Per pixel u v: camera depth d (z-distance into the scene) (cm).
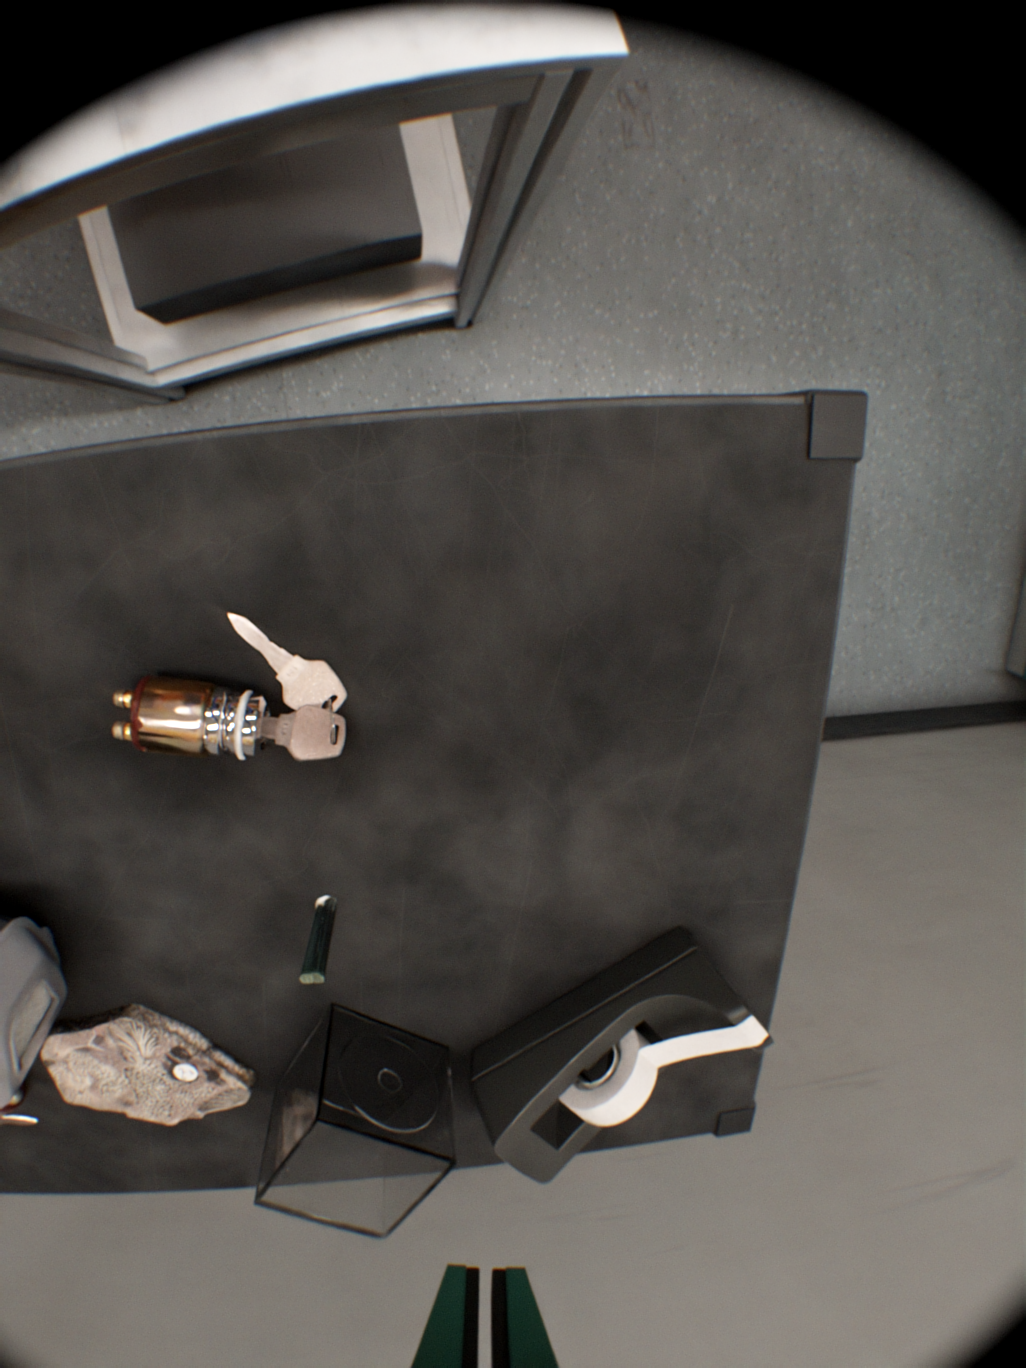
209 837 31.7
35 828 30.7
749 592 29.0
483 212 52.3
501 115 35.9
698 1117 44.0
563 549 27.6
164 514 25.6
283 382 93.2
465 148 82.1
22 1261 43.1
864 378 99.1
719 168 85.0
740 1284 40.5
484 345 93.6
